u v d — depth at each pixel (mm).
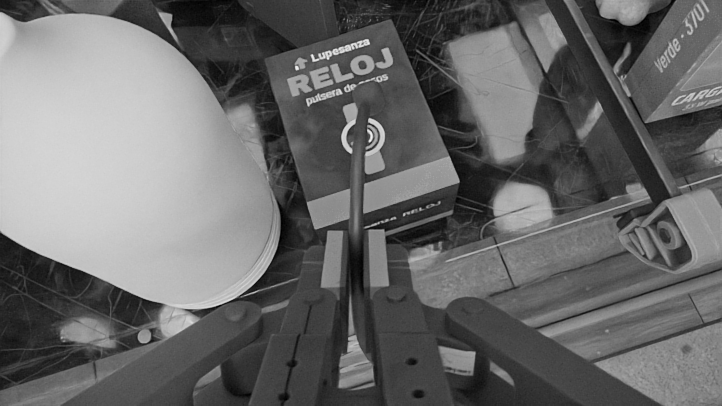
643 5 334
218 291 269
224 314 133
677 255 282
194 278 242
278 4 327
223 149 209
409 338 115
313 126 284
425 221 308
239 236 246
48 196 165
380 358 112
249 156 258
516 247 307
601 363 1217
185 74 191
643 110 321
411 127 280
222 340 124
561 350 118
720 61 271
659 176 278
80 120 161
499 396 133
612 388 108
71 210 169
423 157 273
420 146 276
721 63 273
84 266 201
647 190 293
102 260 194
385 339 115
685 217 260
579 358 116
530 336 123
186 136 184
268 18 357
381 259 158
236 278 269
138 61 176
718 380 1188
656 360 1211
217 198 212
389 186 269
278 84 294
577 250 476
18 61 150
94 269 205
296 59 299
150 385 111
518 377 116
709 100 313
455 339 130
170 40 256
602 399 105
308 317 131
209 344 122
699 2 253
